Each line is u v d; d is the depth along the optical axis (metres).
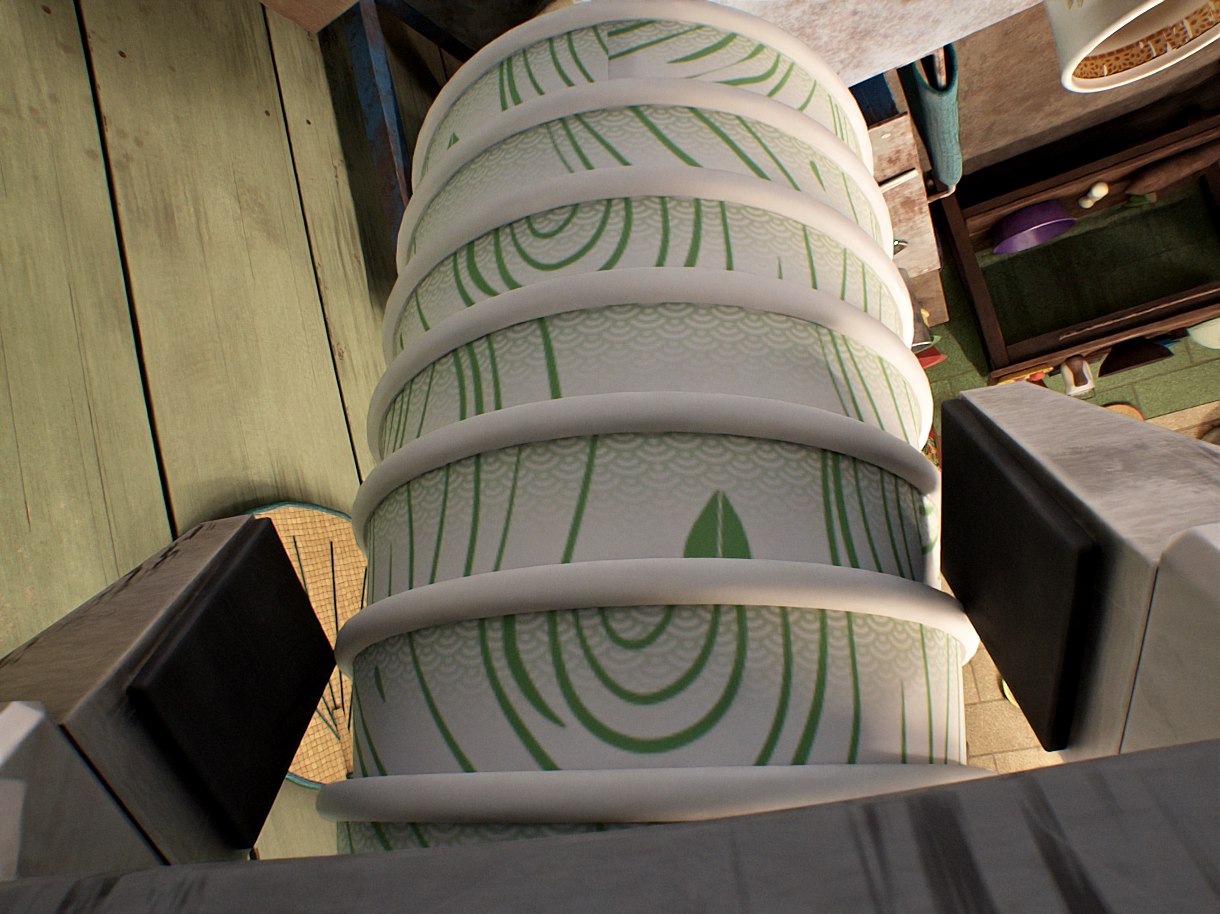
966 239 2.644
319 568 0.624
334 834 0.584
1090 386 2.699
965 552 0.074
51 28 0.543
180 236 0.603
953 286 3.191
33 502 0.453
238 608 0.073
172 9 0.651
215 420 0.592
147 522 0.519
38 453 0.463
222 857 0.066
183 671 0.063
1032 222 2.573
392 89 0.810
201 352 0.596
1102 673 0.052
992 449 0.064
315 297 0.729
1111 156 2.431
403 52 0.984
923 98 0.714
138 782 0.058
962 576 0.076
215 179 0.650
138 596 0.068
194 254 0.611
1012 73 2.071
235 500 0.590
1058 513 0.054
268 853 0.529
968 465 0.069
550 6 0.795
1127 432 0.059
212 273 0.624
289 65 0.776
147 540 0.516
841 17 0.411
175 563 0.074
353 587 0.652
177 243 0.599
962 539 0.074
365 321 0.787
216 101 0.672
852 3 0.399
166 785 0.061
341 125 0.831
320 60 0.826
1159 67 0.353
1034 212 2.578
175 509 0.541
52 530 0.459
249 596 0.075
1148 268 2.858
